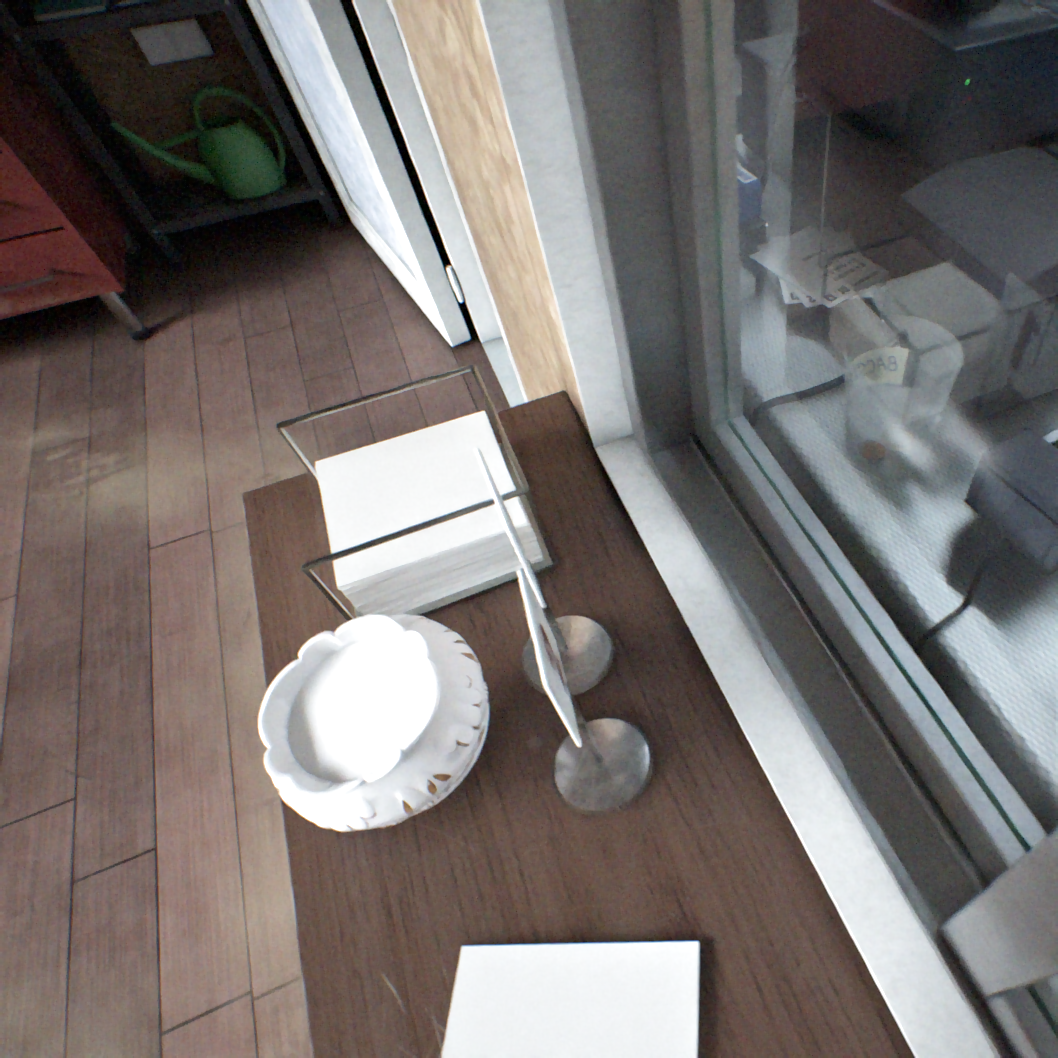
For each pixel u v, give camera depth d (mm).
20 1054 1017
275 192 2138
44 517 1588
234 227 2260
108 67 1953
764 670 433
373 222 2002
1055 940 236
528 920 368
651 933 363
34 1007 1050
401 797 345
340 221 2239
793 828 392
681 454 534
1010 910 259
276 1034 1025
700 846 387
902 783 390
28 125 1656
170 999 1052
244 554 1519
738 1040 337
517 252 548
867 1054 333
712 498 509
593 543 506
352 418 1752
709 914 368
